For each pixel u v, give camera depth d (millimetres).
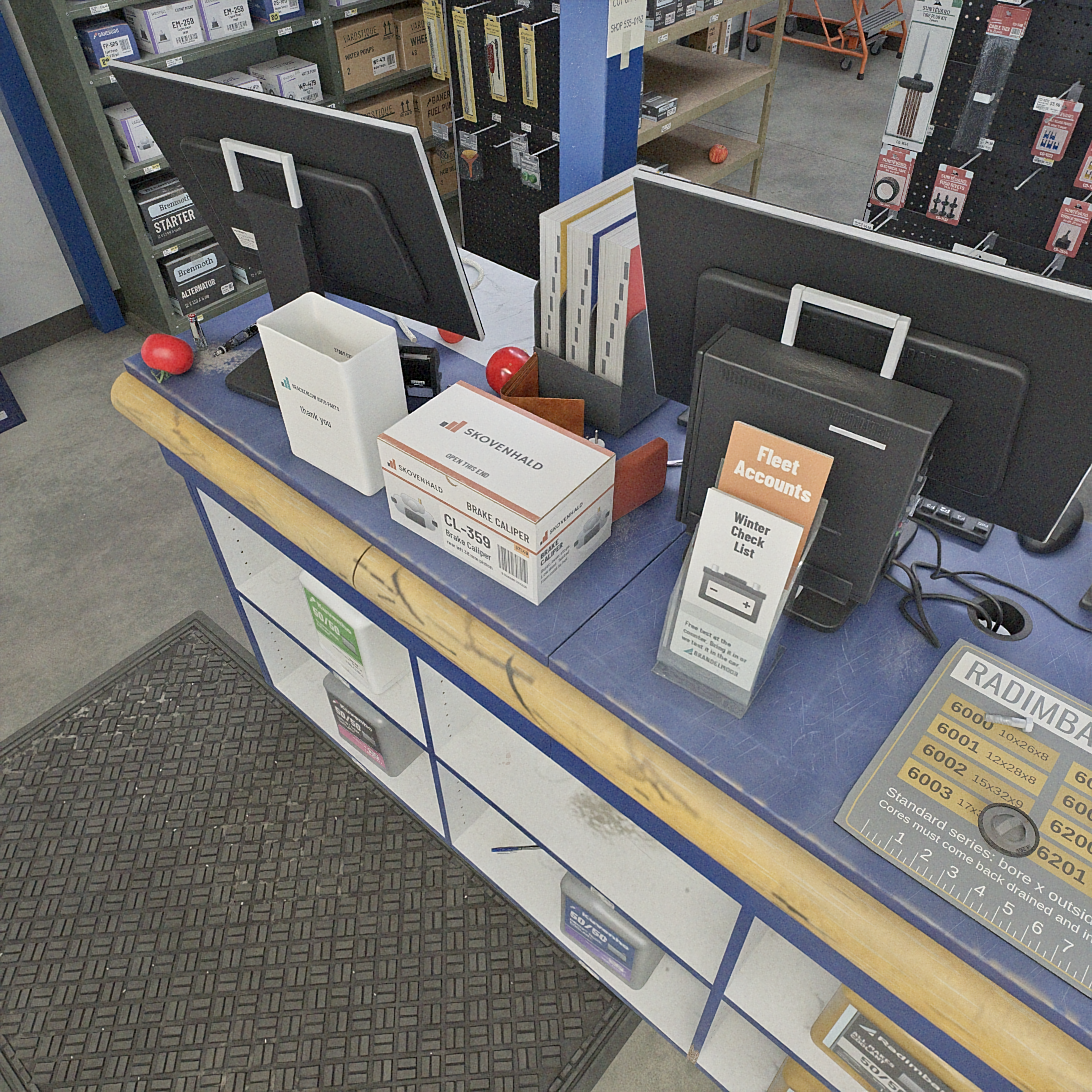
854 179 4301
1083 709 919
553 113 3200
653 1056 1593
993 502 973
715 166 3683
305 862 1850
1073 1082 709
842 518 899
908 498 846
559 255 1139
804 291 847
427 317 1294
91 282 3210
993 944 753
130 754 2037
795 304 860
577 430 1212
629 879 1350
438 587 1070
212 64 3257
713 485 978
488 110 3089
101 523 2601
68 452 2838
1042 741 892
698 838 885
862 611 1019
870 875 797
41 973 1696
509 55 2896
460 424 1055
